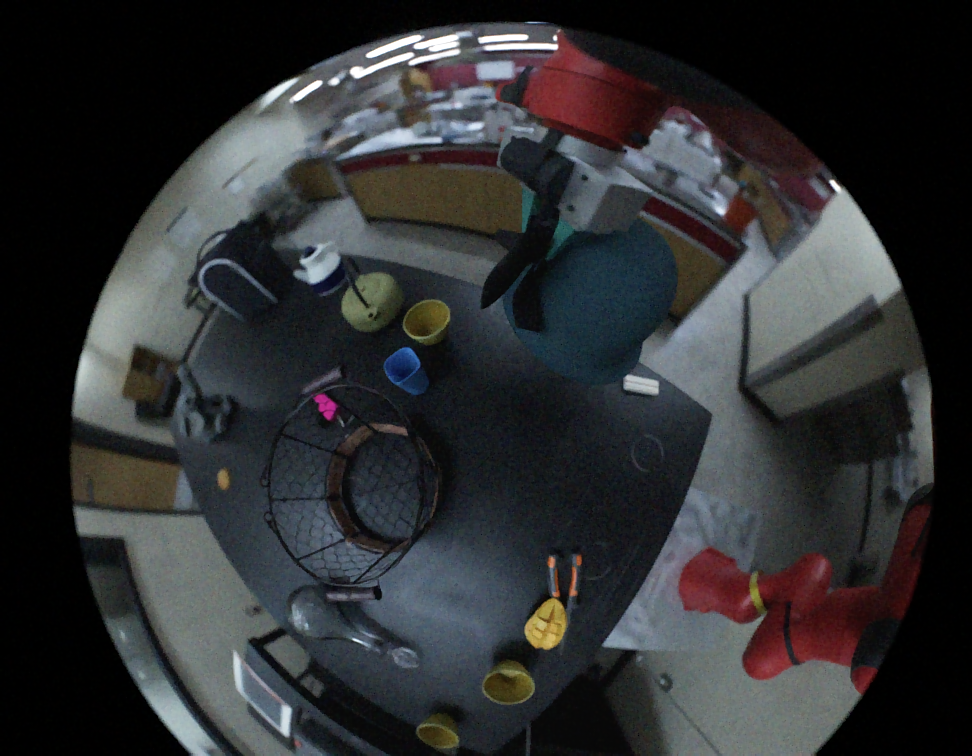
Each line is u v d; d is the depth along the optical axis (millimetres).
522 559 487
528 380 536
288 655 824
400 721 743
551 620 431
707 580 451
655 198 741
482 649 461
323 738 307
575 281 221
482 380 540
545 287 256
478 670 453
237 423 563
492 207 1296
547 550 488
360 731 352
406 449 526
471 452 520
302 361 574
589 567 479
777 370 1011
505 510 502
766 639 203
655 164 678
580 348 280
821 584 169
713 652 670
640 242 176
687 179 675
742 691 392
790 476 1312
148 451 802
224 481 517
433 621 473
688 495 571
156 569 401
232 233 286
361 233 1792
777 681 283
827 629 89
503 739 413
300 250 671
